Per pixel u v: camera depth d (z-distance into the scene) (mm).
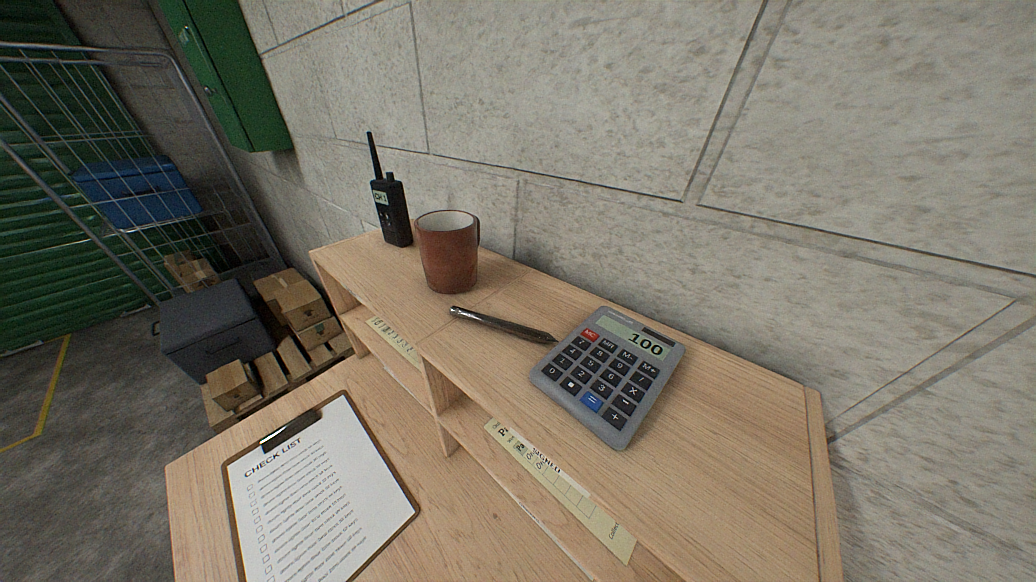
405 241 479
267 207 2139
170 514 401
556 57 290
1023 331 172
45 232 1763
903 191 181
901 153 174
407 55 431
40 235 1754
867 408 249
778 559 154
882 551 291
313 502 415
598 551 266
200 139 2161
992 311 177
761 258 252
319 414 535
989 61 142
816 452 203
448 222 378
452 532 392
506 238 474
